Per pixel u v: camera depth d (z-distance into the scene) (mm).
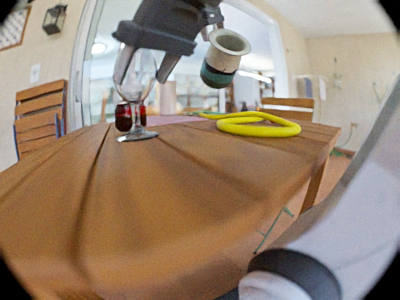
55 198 53
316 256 70
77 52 616
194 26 146
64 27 444
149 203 66
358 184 51
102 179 87
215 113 717
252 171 98
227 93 7284
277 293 63
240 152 140
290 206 998
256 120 380
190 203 67
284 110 814
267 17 1429
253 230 64
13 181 50
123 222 50
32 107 411
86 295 68
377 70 912
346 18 832
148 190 78
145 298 352
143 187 81
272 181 81
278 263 93
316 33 1742
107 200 64
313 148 136
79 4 431
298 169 92
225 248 55
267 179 84
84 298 61
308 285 53
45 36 379
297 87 1950
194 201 69
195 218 56
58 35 440
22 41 269
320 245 70
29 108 398
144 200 68
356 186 52
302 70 2050
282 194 73
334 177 1242
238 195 71
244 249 682
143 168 109
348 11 673
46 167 93
